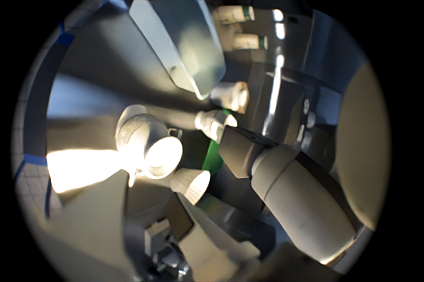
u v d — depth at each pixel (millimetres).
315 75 329
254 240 352
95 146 126
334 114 335
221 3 141
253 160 128
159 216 353
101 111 118
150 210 299
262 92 613
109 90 115
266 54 440
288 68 484
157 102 203
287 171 80
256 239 358
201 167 496
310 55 229
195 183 407
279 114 567
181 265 649
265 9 129
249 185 673
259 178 106
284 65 446
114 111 137
